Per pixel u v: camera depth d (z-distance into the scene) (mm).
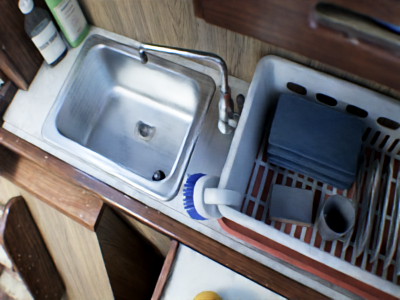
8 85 924
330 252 708
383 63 327
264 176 778
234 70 869
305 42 355
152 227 789
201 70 906
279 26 354
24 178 1013
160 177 974
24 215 1092
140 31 923
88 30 992
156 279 1657
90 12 959
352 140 681
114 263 1147
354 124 692
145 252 1423
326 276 682
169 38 888
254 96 715
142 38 945
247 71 848
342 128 692
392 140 731
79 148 867
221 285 720
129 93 1088
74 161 859
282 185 736
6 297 1726
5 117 932
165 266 731
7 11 815
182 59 925
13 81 932
